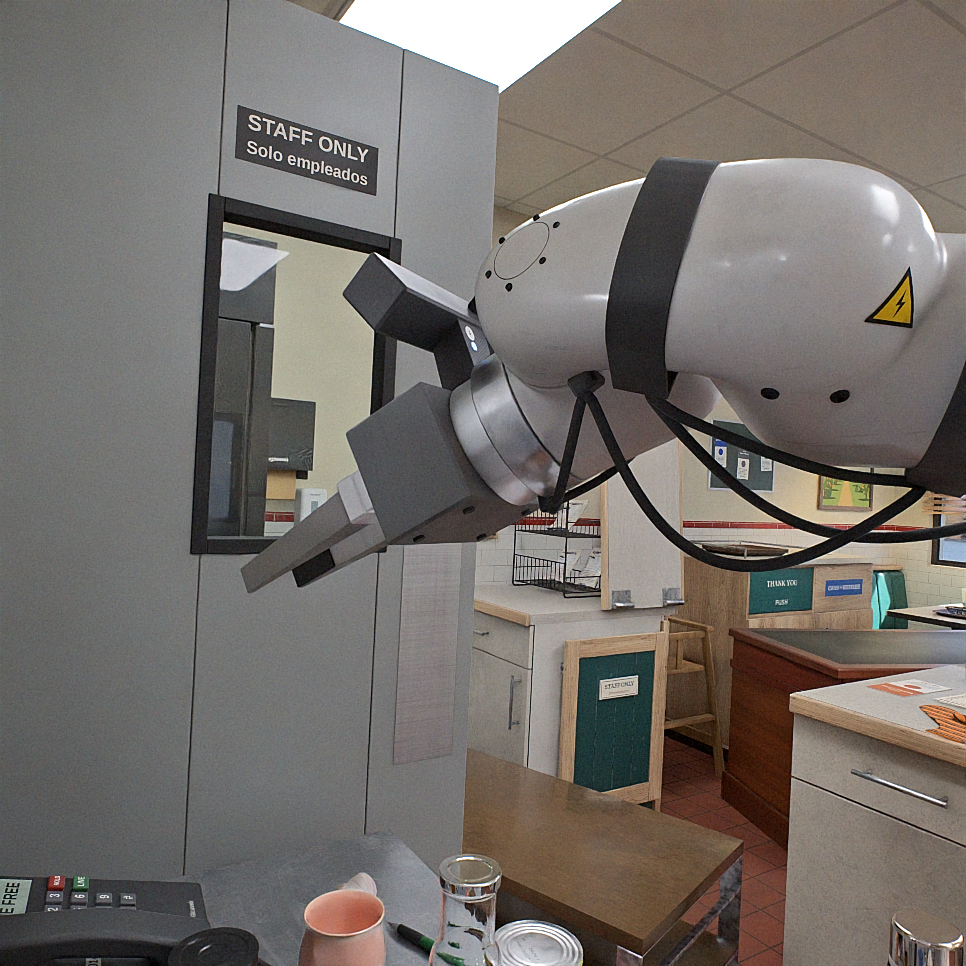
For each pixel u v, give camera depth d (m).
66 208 0.871
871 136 2.691
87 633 0.892
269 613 1.010
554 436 0.332
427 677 1.140
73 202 0.875
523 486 0.356
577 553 3.506
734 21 2.077
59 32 0.864
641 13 2.063
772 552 4.053
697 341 0.241
